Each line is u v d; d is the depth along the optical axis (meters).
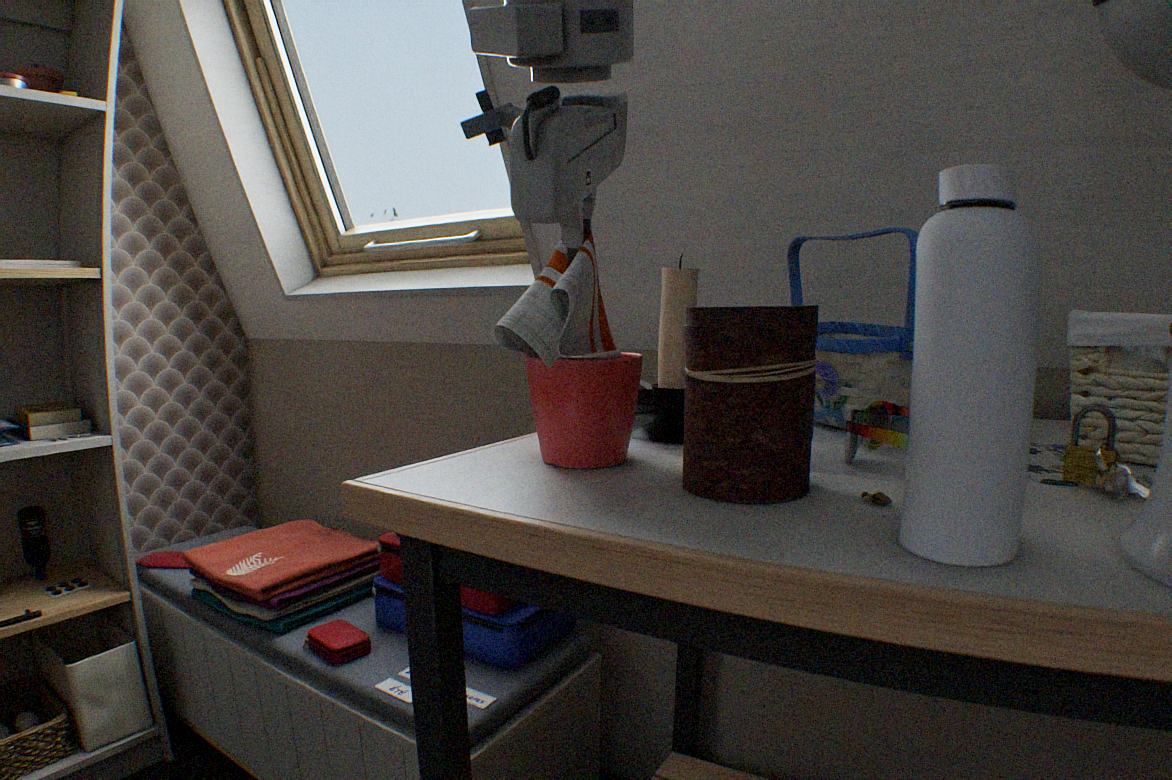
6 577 1.227
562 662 1.055
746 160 0.906
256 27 1.379
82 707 1.146
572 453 0.573
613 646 1.256
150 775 1.243
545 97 0.442
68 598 1.177
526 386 1.301
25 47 1.170
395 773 0.955
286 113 1.476
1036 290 0.319
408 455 1.491
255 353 1.780
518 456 0.627
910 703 0.972
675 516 0.442
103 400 1.216
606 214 1.059
